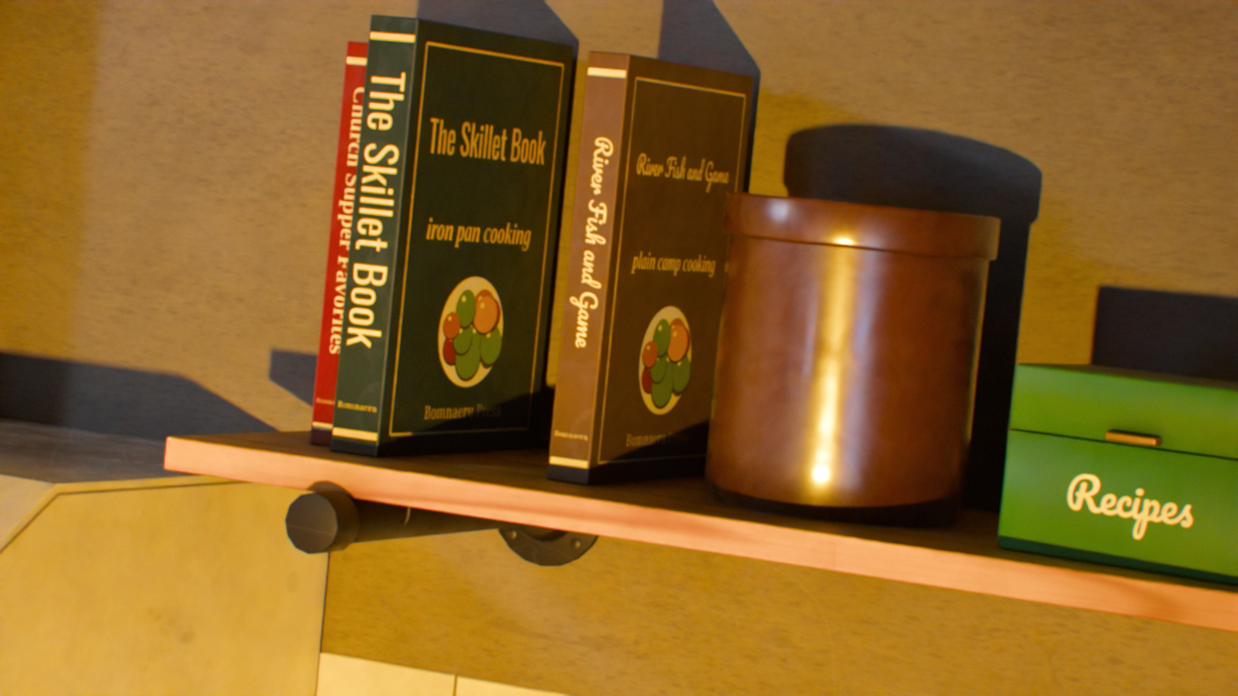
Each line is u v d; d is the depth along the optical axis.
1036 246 1.928
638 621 2.046
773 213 1.782
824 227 1.766
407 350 1.908
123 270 2.218
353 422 1.898
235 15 2.177
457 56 1.921
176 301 2.199
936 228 1.771
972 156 1.946
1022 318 1.932
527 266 2.025
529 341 2.038
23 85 2.255
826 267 1.771
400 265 1.890
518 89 1.990
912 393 1.779
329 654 2.145
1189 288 1.887
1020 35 1.932
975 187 1.945
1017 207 1.933
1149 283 1.898
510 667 2.086
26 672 1.865
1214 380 1.738
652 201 1.882
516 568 2.084
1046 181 1.925
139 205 2.212
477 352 1.981
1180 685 1.890
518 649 2.084
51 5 2.244
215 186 2.185
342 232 1.929
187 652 2.007
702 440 1.979
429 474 1.823
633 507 1.765
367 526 1.849
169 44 2.201
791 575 1.999
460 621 2.103
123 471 1.974
